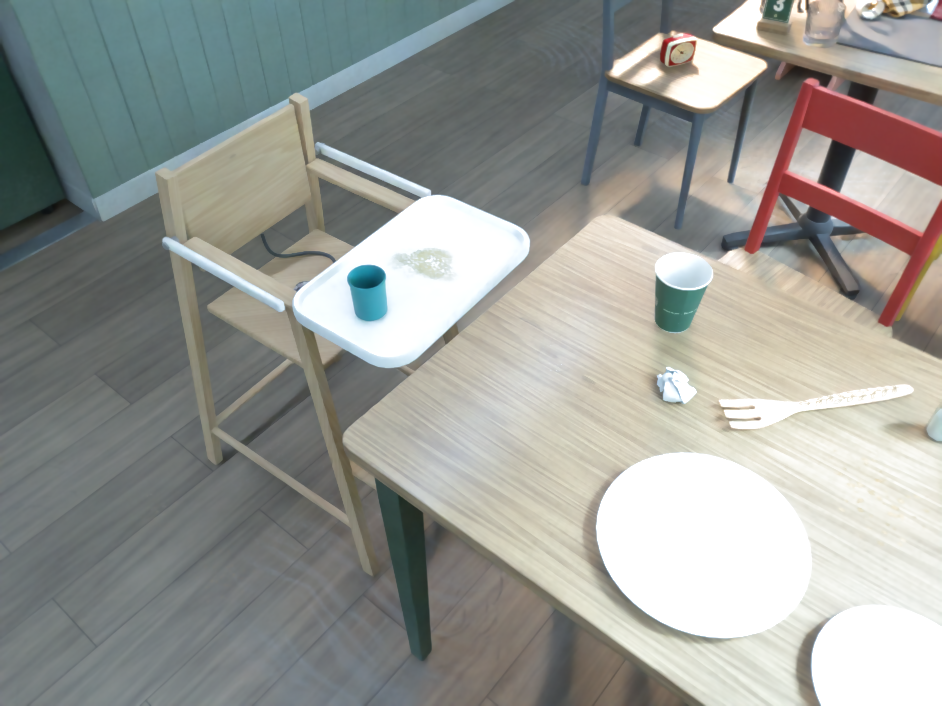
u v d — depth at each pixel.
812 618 0.979
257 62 3.008
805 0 2.101
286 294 1.427
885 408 1.206
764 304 1.368
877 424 1.185
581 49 3.668
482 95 3.387
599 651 1.721
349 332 1.339
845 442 1.163
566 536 1.062
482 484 1.121
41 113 2.596
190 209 1.517
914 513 1.079
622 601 0.997
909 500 1.094
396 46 3.542
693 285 1.317
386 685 1.677
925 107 3.273
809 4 2.107
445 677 1.687
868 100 2.274
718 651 0.952
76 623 1.780
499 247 1.490
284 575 1.855
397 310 1.375
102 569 1.871
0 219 2.674
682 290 1.240
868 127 1.611
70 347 2.379
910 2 2.137
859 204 1.697
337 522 1.951
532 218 2.788
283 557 1.887
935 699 0.903
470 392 1.239
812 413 1.201
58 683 1.688
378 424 1.197
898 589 1.004
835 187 2.485
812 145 3.087
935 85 1.883
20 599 1.822
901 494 1.100
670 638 0.964
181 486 2.030
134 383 2.276
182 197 1.490
